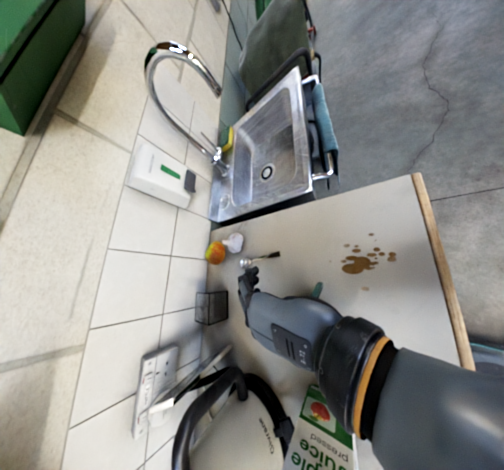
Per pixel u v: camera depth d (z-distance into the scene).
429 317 0.169
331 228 0.265
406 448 0.050
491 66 0.627
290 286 0.299
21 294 0.211
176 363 0.365
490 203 0.581
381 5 1.034
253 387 0.292
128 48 0.378
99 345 0.272
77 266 0.266
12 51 0.160
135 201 0.353
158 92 0.432
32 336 0.215
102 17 0.333
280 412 0.253
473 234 0.601
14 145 0.217
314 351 0.102
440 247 0.173
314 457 0.138
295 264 0.301
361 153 0.969
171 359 0.356
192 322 0.448
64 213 0.259
